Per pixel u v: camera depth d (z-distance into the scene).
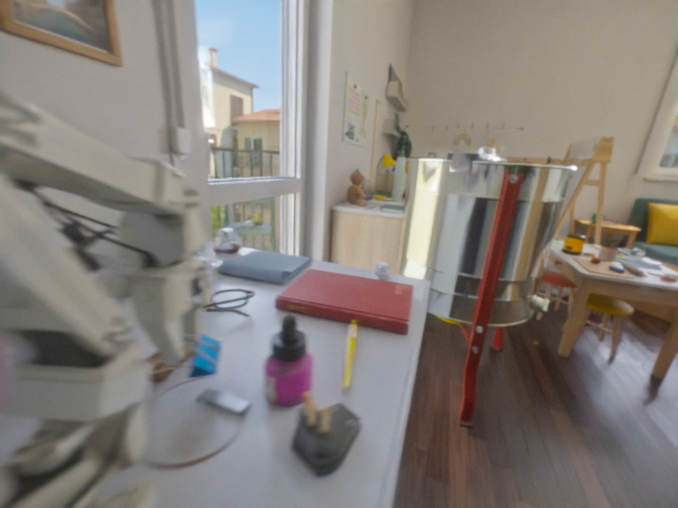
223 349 0.366
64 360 0.166
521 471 1.025
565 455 1.094
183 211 0.240
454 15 3.232
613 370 1.598
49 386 0.163
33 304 0.134
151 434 0.251
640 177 3.057
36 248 0.124
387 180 2.841
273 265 0.635
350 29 1.747
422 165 1.166
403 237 1.342
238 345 0.376
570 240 1.837
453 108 3.464
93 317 0.156
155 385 0.303
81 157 0.143
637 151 3.012
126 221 0.244
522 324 2.024
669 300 1.466
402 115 3.669
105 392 0.166
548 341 1.836
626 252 1.980
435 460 1.045
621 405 1.353
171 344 0.263
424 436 1.135
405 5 2.973
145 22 0.656
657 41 2.764
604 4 2.819
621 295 1.528
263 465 0.231
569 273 1.761
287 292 0.487
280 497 0.210
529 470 1.030
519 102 3.237
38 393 0.162
